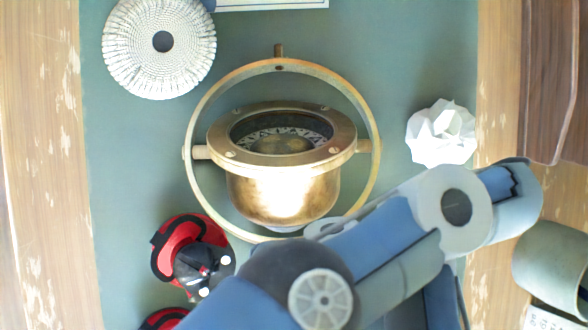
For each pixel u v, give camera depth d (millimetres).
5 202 1073
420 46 476
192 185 384
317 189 375
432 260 158
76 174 402
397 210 164
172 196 429
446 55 487
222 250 408
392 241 158
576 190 579
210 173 436
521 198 176
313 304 136
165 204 428
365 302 147
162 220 430
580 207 587
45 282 408
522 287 559
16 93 376
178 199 431
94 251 416
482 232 166
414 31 472
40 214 398
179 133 422
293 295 134
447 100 496
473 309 557
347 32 451
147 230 427
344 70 457
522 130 523
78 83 391
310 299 136
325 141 407
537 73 498
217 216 377
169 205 429
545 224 547
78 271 416
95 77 393
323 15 442
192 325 135
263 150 389
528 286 537
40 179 394
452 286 188
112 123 403
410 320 163
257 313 133
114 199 414
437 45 482
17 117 380
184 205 434
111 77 397
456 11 482
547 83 486
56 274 410
